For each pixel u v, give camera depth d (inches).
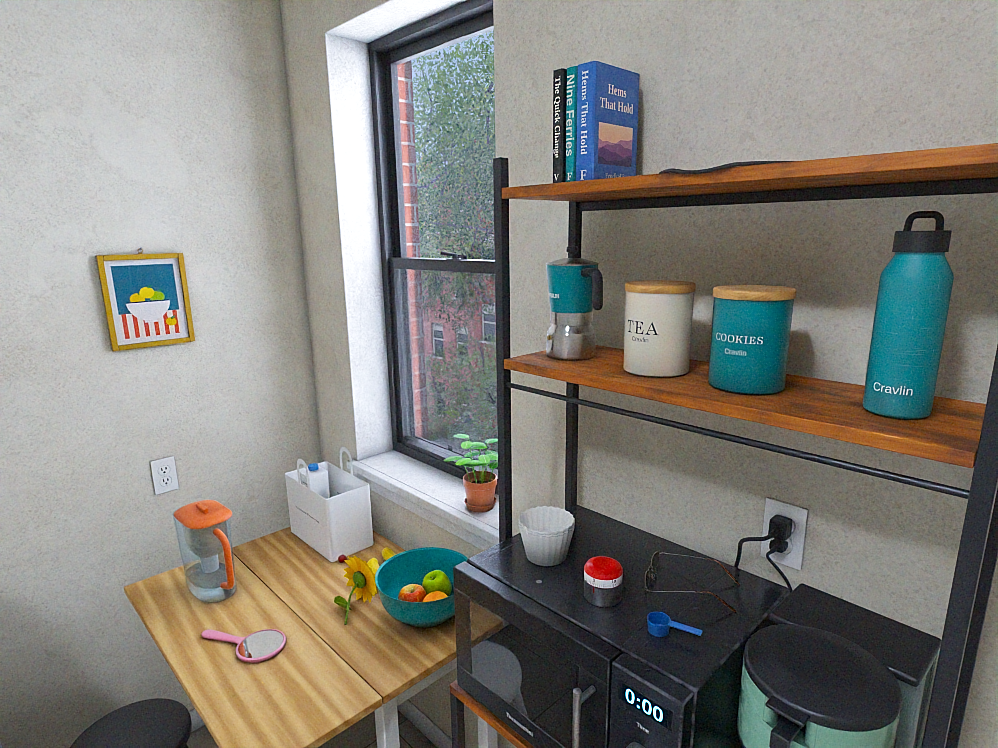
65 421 68.10
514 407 58.44
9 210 61.74
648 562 42.36
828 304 36.48
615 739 33.60
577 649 34.54
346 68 73.18
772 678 28.54
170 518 77.84
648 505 48.91
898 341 27.32
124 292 69.87
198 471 79.36
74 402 68.41
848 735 26.27
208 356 77.87
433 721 81.23
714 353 33.63
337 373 83.37
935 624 35.37
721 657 32.85
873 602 37.66
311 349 87.83
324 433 89.67
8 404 64.26
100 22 64.45
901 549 35.98
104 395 70.38
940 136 31.19
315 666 54.93
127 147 67.99
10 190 61.54
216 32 72.41
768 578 42.47
